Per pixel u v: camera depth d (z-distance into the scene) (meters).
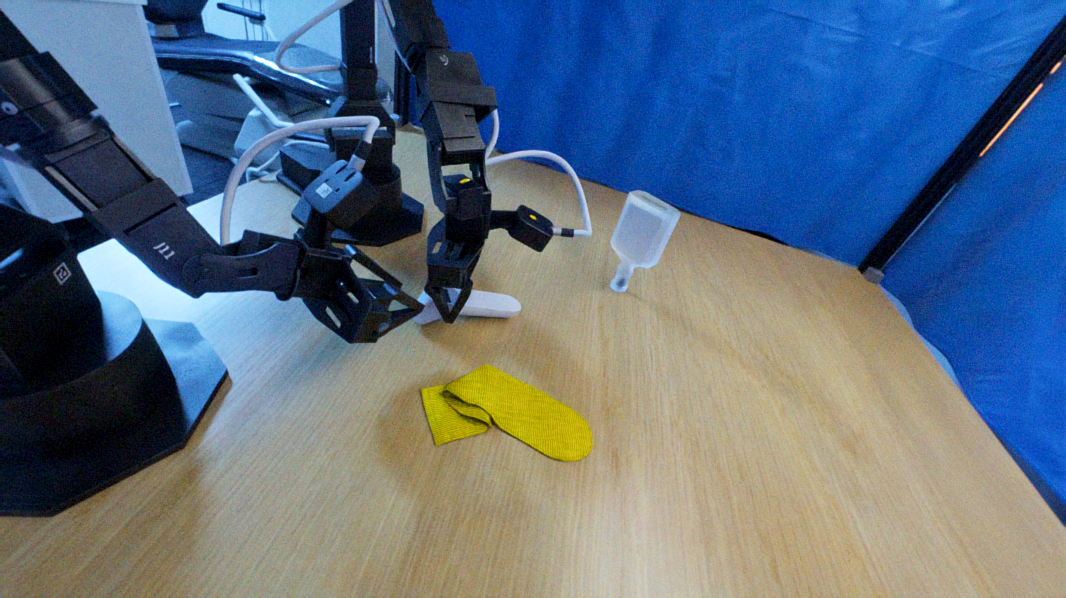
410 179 0.860
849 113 0.878
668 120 0.966
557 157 0.493
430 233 0.481
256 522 0.324
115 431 0.339
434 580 0.321
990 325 0.706
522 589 0.329
